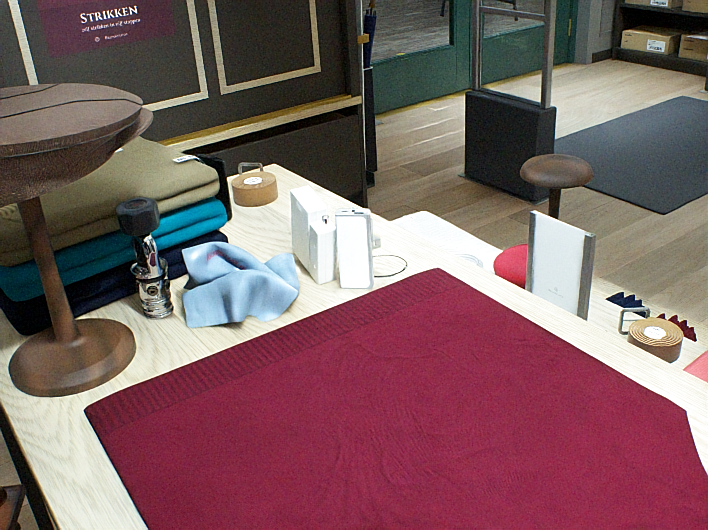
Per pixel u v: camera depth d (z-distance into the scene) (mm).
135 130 818
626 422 723
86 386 837
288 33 2701
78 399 826
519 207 3114
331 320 921
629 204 3075
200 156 1197
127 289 1013
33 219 797
